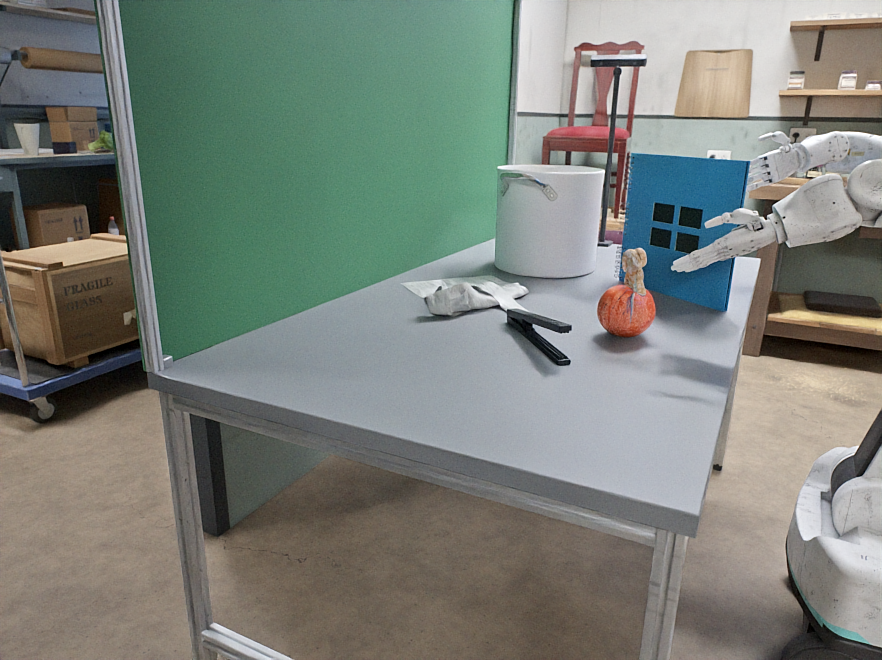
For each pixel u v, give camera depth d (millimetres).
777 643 1502
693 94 3681
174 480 1129
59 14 4604
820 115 3451
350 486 2108
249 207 1218
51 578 1669
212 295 1170
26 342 2601
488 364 1124
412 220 1771
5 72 4400
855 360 3316
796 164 1700
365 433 887
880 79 3297
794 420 2633
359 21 1427
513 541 1848
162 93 1013
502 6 2072
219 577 1684
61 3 4856
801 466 2281
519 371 1095
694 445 855
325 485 2111
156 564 1728
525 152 3596
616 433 884
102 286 2635
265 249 1274
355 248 1549
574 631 1527
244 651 1178
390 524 1915
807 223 1107
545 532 1891
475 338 1255
